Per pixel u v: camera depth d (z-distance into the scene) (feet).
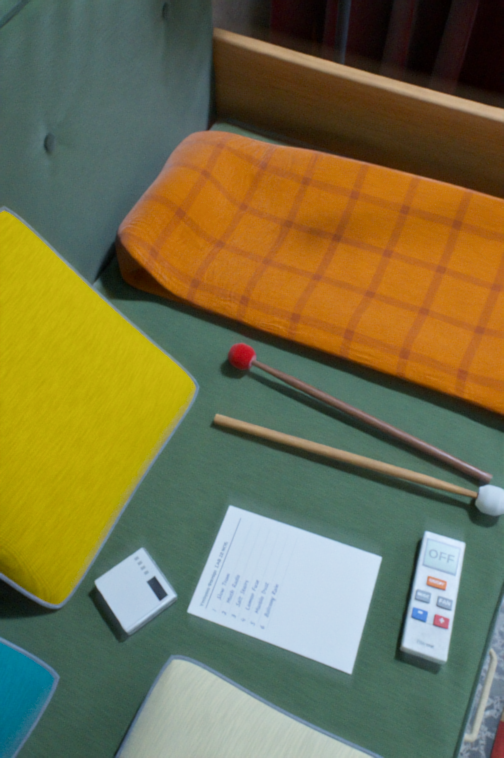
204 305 3.861
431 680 2.979
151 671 2.995
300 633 3.061
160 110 4.129
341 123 4.456
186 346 3.814
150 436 3.348
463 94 6.086
